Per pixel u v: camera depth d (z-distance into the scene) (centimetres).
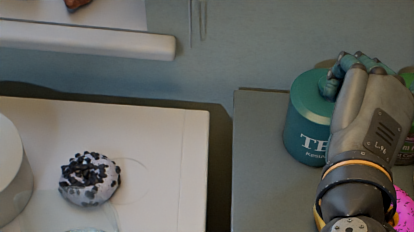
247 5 99.2
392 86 61.7
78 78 110.9
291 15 101.1
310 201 103.5
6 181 91.7
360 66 61.2
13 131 95.4
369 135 59.3
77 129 106.0
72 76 110.5
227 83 113.0
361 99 60.3
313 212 102.7
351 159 57.2
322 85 96.9
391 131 60.8
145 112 109.3
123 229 99.2
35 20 100.5
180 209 102.0
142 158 105.2
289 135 103.8
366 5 100.0
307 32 104.0
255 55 107.7
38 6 101.8
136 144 106.2
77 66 108.6
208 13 100.2
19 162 93.3
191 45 98.5
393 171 108.3
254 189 103.1
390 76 62.2
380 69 62.0
